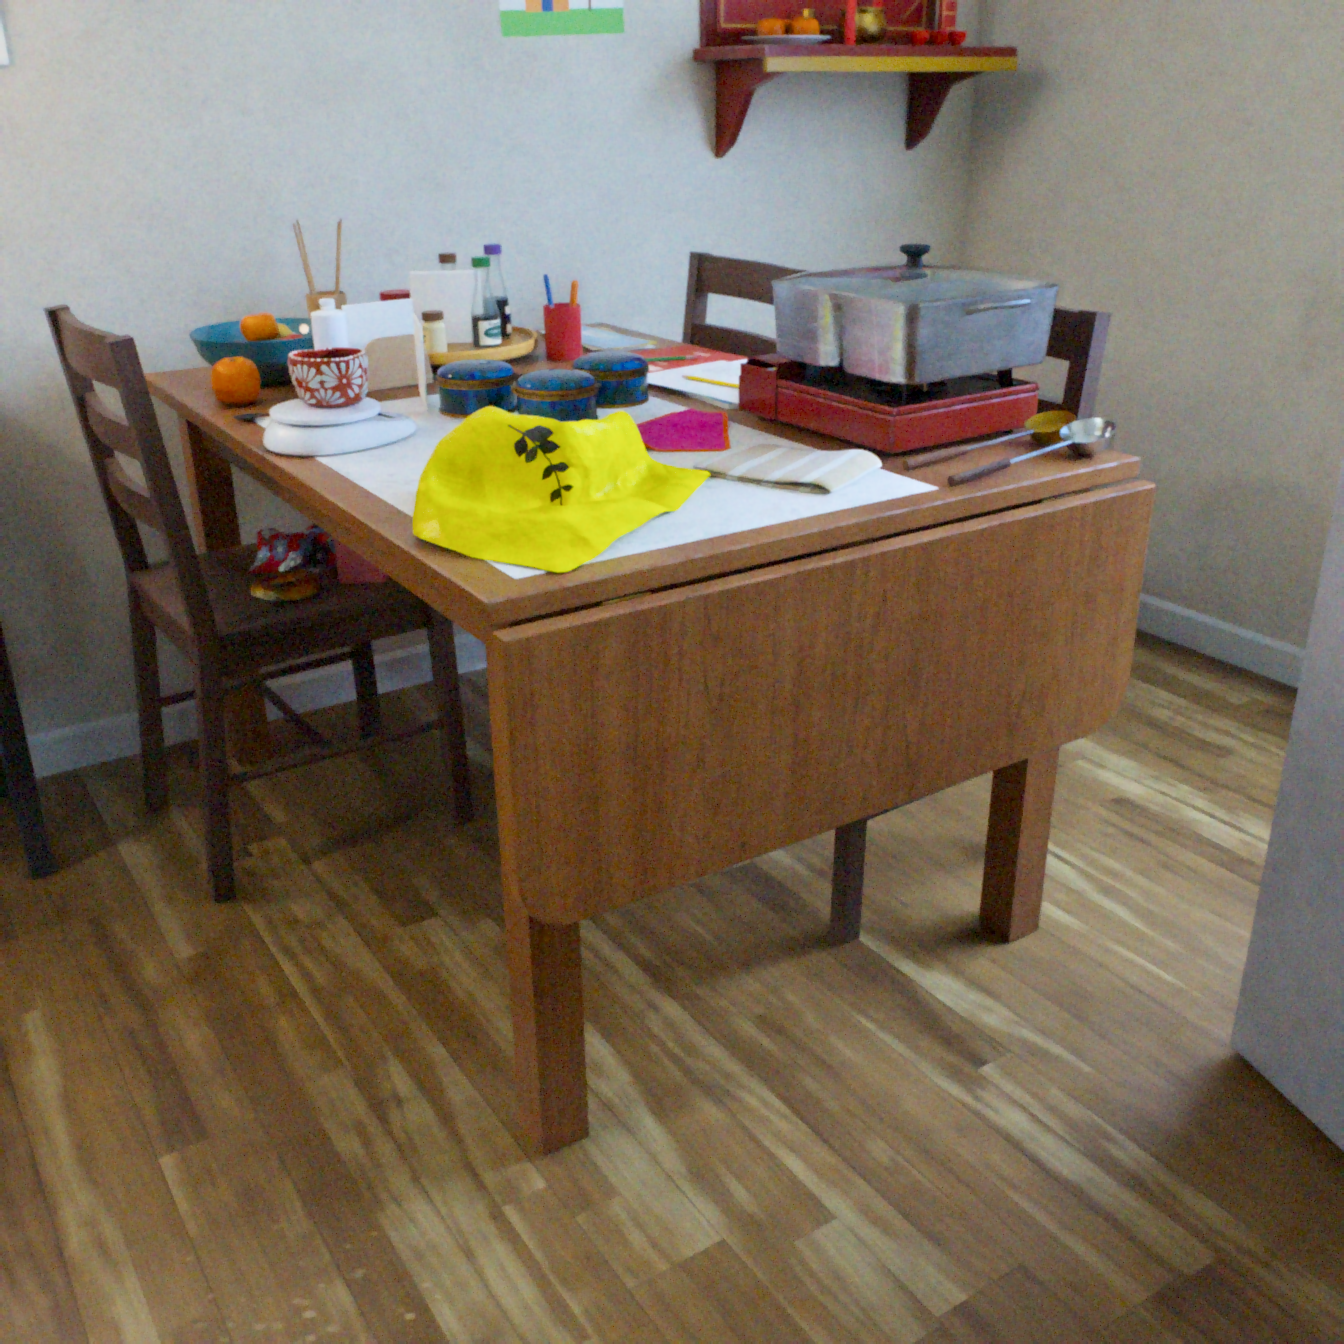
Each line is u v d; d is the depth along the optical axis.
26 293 2.301
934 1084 1.754
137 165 2.330
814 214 3.143
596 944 2.050
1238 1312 1.423
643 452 1.648
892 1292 1.452
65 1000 1.938
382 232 2.602
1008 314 1.751
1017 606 1.677
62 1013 1.911
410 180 2.598
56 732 2.569
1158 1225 1.533
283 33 2.388
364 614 2.160
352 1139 1.674
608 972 1.985
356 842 2.338
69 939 2.079
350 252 2.581
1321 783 1.571
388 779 2.551
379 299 2.642
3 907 2.163
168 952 2.044
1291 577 2.853
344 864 2.272
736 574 1.531
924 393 1.837
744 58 2.700
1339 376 2.664
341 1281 1.474
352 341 2.196
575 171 2.779
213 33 2.327
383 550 1.504
